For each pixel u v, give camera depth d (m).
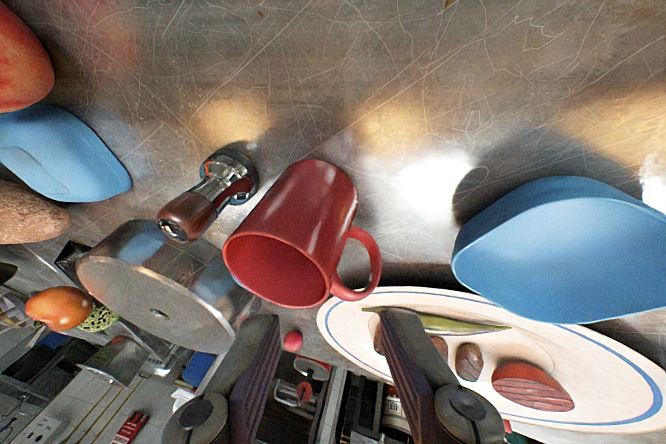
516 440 1.869
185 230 0.195
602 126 0.159
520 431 0.427
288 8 0.165
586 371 0.272
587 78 0.148
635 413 0.281
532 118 0.164
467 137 0.179
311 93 0.191
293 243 0.154
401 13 0.151
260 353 0.076
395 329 0.084
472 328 0.281
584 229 0.193
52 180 0.285
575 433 0.378
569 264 0.209
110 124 0.274
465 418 0.054
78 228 0.447
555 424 0.340
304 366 2.055
